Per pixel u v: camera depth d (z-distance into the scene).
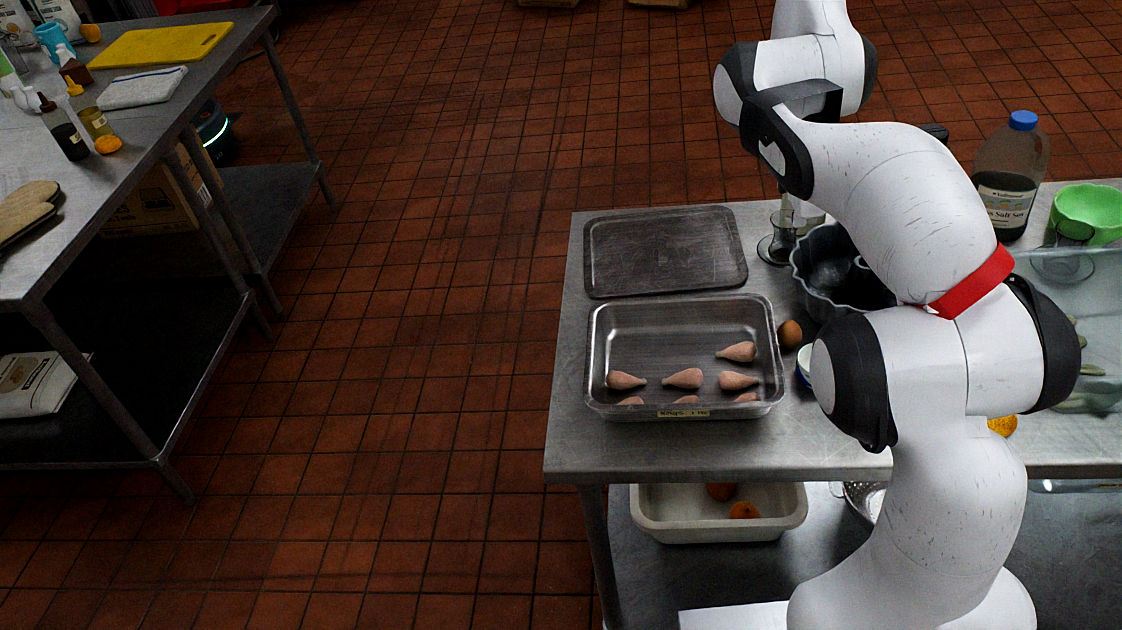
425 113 4.107
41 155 2.270
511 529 2.207
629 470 1.215
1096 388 1.171
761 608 1.204
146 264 2.975
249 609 2.134
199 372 2.489
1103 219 1.453
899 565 0.698
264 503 2.390
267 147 4.066
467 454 2.423
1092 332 1.286
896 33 4.052
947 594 0.684
